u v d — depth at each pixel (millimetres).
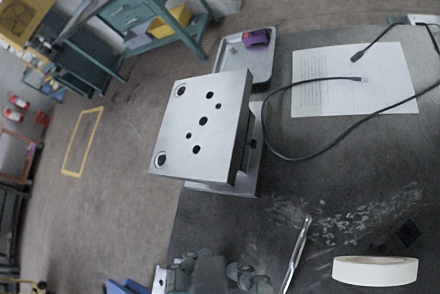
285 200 372
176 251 437
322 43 439
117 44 2490
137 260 1410
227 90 344
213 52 1756
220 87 354
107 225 1673
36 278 2103
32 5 1438
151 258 1362
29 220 2645
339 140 361
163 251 1338
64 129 2811
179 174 332
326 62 419
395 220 276
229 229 402
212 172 306
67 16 2009
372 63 370
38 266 2139
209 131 333
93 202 1867
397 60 345
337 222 319
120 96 2240
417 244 245
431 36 312
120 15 1353
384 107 336
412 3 1048
